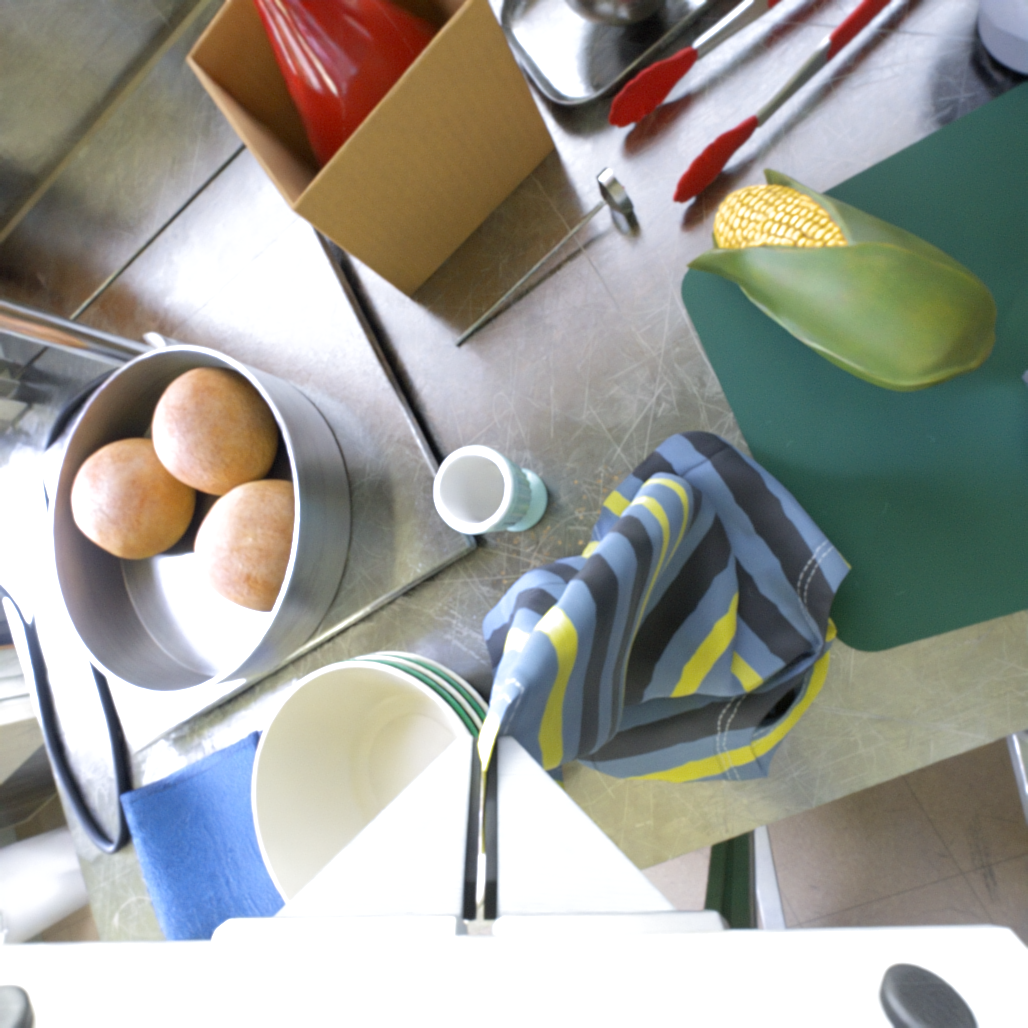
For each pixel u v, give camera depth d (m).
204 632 0.424
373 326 0.409
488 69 0.296
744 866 0.557
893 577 0.283
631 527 0.201
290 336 0.410
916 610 0.279
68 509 0.428
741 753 0.301
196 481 0.381
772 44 0.321
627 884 0.077
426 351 0.392
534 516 0.351
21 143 0.522
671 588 0.297
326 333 0.399
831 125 0.307
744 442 0.315
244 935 0.065
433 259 0.383
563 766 0.343
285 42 0.284
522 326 0.367
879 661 0.287
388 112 0.284
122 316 0.507
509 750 0.107
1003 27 0.247
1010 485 0.268
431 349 0.391
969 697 0.273
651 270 0.339
